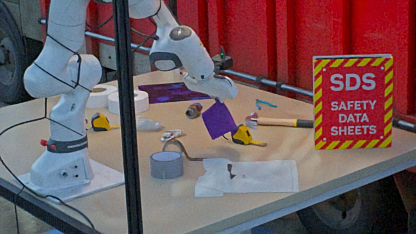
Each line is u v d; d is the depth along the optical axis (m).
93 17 5.435
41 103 3.952
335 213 4.374
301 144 3.339
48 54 2.898
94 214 2.827
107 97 3.854
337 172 3.069
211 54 4.614
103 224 2.755
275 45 4.317
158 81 4.199
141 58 5.181
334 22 3.785
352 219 4.242
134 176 2.535
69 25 2.848
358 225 4.201
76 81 2.961
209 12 4.556
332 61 3.185
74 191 2.976
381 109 3.230
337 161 3.164
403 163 3.238
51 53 2.893
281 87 4.228
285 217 4.785
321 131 3.259
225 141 3.403
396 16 3.587
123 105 2.467
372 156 3.195
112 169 3.148
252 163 3.173
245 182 3.014
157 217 2.788
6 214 4.961
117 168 3.188
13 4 6.401
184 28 3.064
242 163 3.177
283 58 4.218
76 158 3.007
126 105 2.462
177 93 4.005
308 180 3.015
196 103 3.725
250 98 3.895
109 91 3.879
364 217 4.156
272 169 3.113
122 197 2.945
